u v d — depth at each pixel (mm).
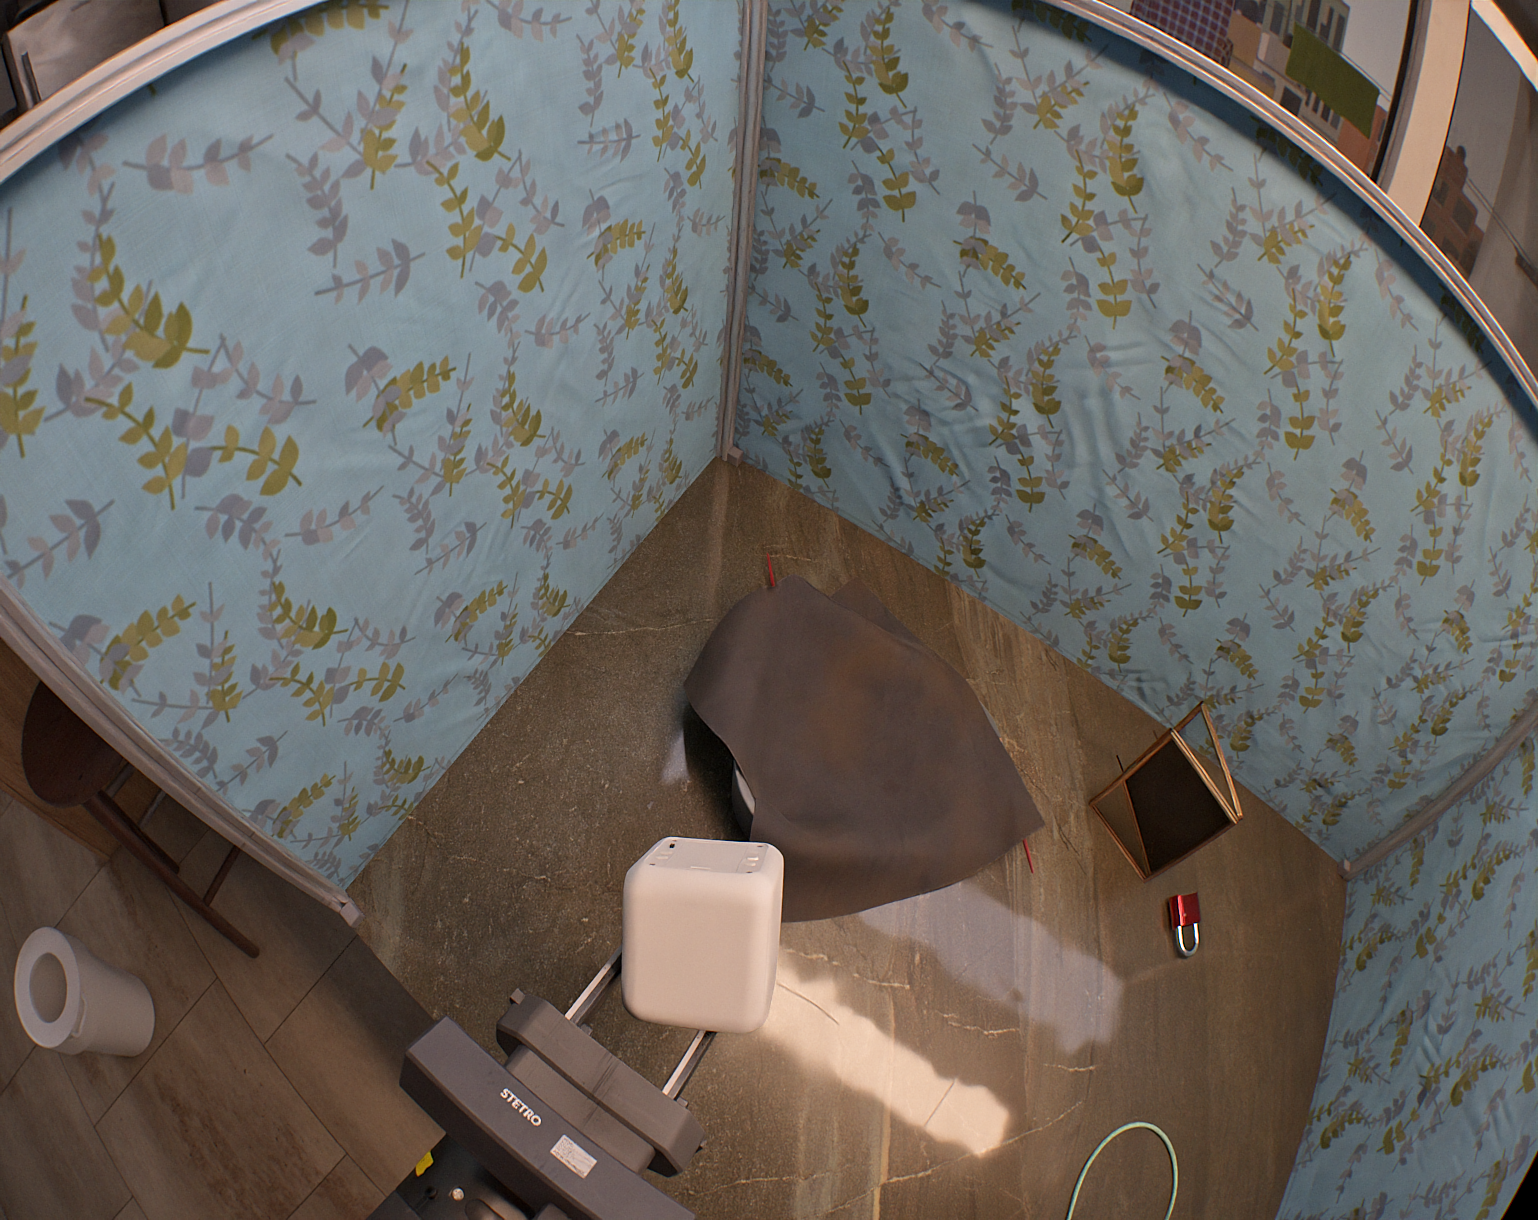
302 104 277
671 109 535
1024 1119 466
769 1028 560
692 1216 176
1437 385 234
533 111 414
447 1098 193
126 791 1291
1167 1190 363
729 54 560
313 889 560
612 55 443
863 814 649
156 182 231
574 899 643
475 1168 214
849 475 873
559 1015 289
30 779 747
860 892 620
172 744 379
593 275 564
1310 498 413
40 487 240
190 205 254
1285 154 280
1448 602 285
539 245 490
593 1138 246
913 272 634
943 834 628
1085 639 740
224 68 229
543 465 635
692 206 641
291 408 369
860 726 736
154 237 245
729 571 878
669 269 662
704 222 675
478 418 526
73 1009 817
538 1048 274
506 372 529
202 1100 982
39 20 1012
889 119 542
